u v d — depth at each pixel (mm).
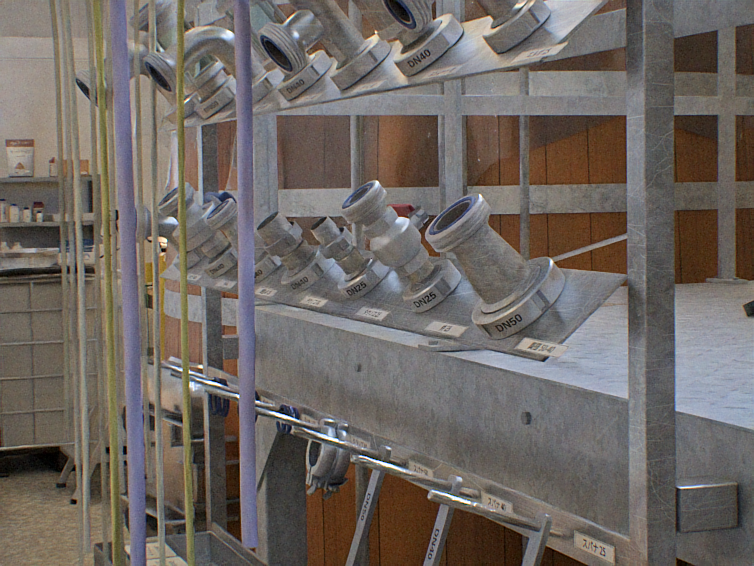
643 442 1327
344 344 2335
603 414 1581
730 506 1352
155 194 2240
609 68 3342
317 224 1823
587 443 1617
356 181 2989
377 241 1600
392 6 1390
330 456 2022
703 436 1406
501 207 3303
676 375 1712
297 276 1996
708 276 3432
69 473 8752
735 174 3252
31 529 7661
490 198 3304
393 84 1633
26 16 17700
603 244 1919
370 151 3365
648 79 1305
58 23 17834
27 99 13678
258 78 2186
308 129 3436
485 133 3310
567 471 1662
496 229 3306
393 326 1648
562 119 3317
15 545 7319
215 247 2402
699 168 3426
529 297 1390
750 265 3517
